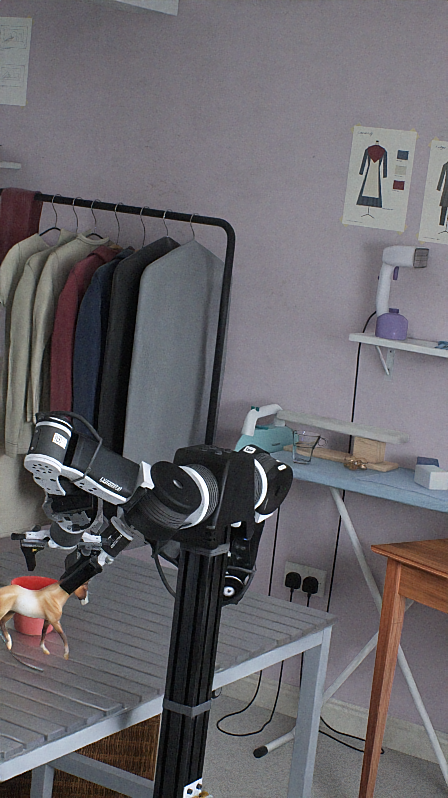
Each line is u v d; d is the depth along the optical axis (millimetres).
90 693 2805
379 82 4636
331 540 4840
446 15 4509
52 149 5293
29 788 4103
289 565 4916
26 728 2614
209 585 2644
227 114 4920
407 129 4600
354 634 4822
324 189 4760
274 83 4823
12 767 2539
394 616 4103
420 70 4565
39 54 5292
